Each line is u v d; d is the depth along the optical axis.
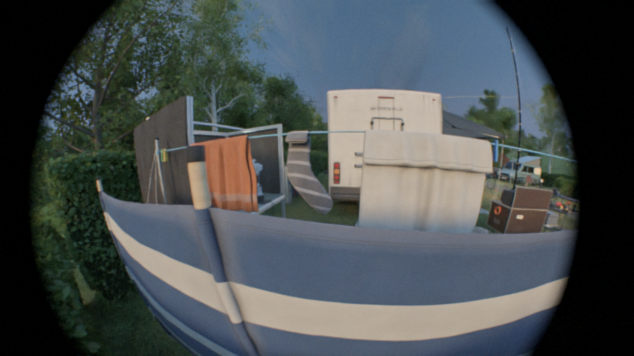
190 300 0.296
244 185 0.606
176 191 0.877
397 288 0.167
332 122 2.995
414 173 0.444
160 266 0.307
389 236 0.148
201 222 0.185
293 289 0.196
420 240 0.142
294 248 0.179
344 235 0.158
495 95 16.736
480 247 0.126
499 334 0.152
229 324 0.274
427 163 0.396
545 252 0.096
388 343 0.204
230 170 0.609
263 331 0.246
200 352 0.473
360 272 0.172
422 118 2.483
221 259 0.208
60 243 0.541
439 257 0.145
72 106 1.969
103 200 0.519
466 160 0.361
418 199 0.469
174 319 0.426
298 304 0.203
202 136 1.716
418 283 0.159
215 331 0.313
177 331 0.490
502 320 0.142
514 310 0.131
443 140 0.383
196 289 0.272
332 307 0.195
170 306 0.374
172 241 0.252
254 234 0.184
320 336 0.227
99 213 0.846
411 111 2.512
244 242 0.192
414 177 0.447
